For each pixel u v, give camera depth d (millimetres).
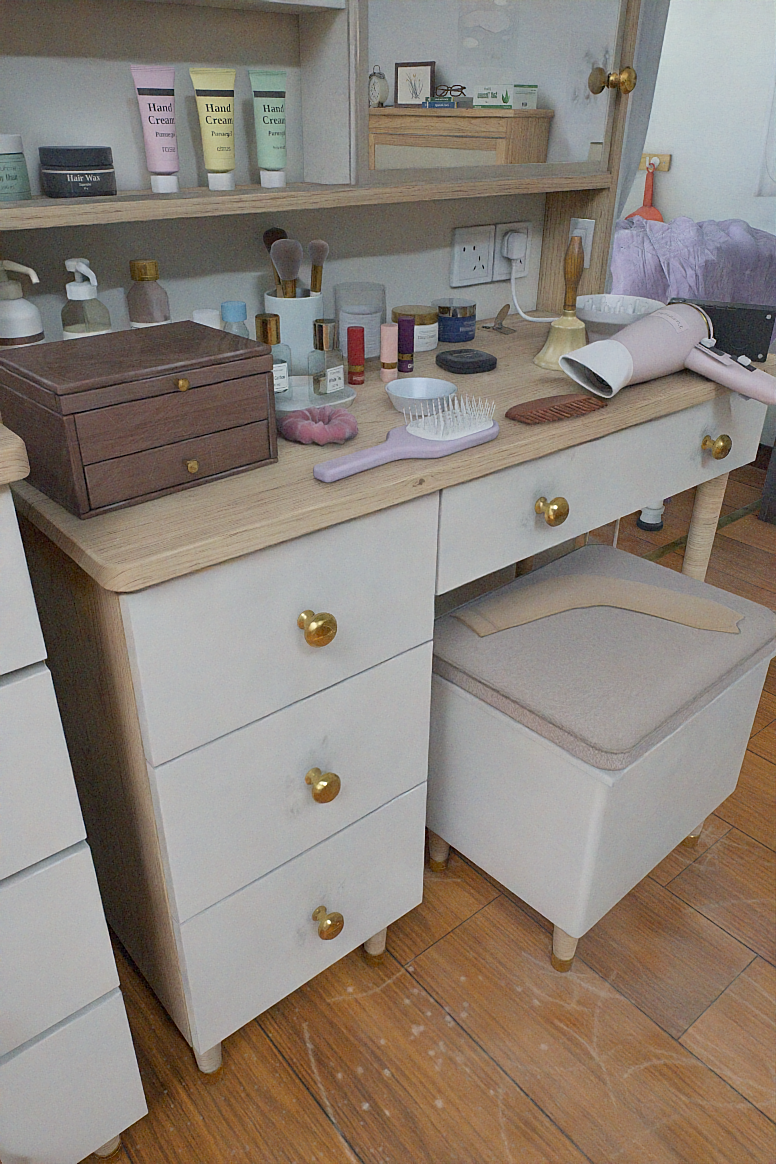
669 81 2728
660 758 1058
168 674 713
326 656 829
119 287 991
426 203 1228
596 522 1049
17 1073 764
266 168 997
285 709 821
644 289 2147
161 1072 1062
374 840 1001
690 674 1051
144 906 919
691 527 1340
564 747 987
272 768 840
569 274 1087
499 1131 1005
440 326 1240
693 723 1094
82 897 735
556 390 1040
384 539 819
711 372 1062
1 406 753
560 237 1378
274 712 816
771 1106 1033
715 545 2368
